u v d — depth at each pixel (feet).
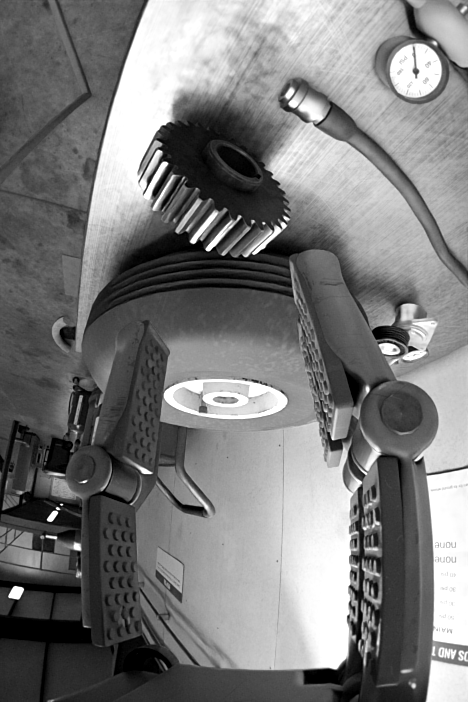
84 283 1.366
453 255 1.022
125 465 0.271
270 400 1.560
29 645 17.187
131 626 0.181
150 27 0.453
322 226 1.008
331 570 2.130
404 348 1.279
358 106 0.605
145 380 0.304
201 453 5.416
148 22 0.441
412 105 0.561
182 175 0.535
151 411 0.304
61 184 3.822
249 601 2.921
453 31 0.298
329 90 0.580
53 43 1.980
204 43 0.497
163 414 1.663
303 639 2.033
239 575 3.275
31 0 1.439
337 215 0.956
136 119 0.686
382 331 1.307
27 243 4.893
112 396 0.279
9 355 9.675
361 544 0.186
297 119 0.670
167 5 0.405
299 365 1.012
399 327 1.287
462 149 0.628
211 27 0.458
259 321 0.901
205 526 4.498
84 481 0.228
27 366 10.500
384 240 1.024
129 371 0.291
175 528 5.675
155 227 1.061
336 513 2.324
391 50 0.397
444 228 0.915
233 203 0.592
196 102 0.643
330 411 0.190
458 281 1.151
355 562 0.183
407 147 0.679
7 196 3.890
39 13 1.608
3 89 2.338
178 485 6.126
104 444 0.255
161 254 1.190
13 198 3.944
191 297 0.897
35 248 5.025
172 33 0.471
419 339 1.271
